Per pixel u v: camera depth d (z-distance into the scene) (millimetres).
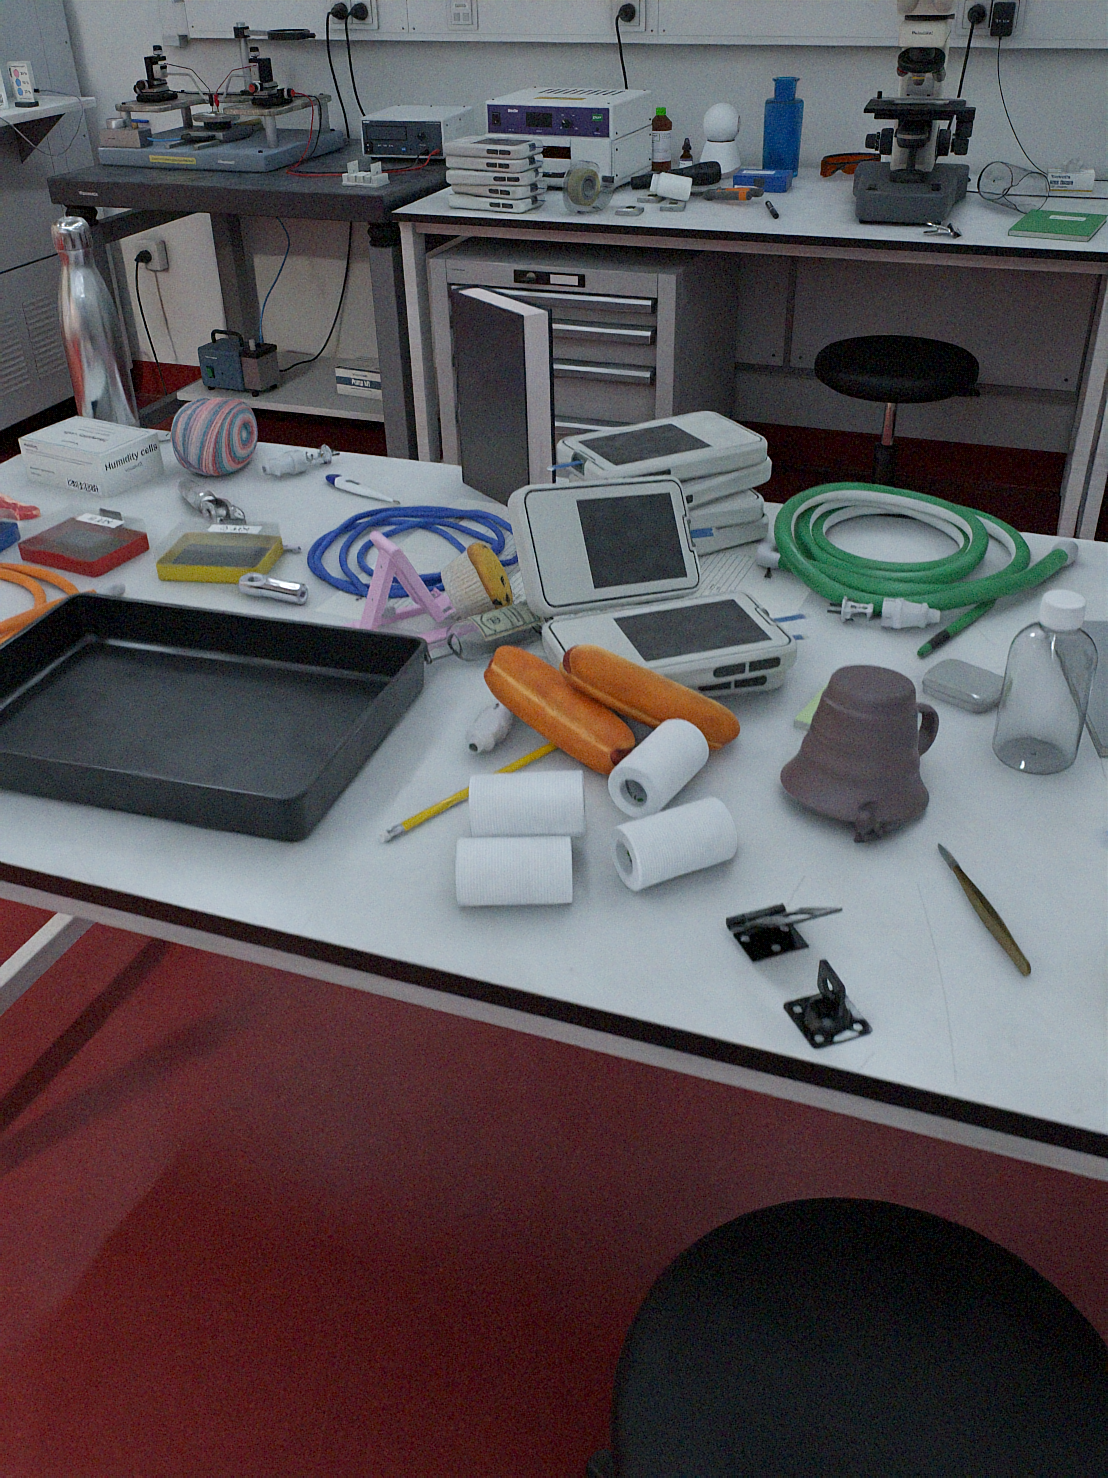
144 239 3945
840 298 3275
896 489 1363
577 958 828
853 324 3296
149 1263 1515
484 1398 1370
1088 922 847
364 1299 1470
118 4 3620
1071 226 2541
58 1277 1501
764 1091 807
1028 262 2506
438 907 872
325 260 3793
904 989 799
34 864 920
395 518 1427
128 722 1074
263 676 1134
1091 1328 888
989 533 1354
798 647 1165
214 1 3446
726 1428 829
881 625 1186
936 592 1220
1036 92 2972
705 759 981
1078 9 2804
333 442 3820
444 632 1187
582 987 806
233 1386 1387
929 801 963
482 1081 1739
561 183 2994
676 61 3200
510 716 1040
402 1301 1467
